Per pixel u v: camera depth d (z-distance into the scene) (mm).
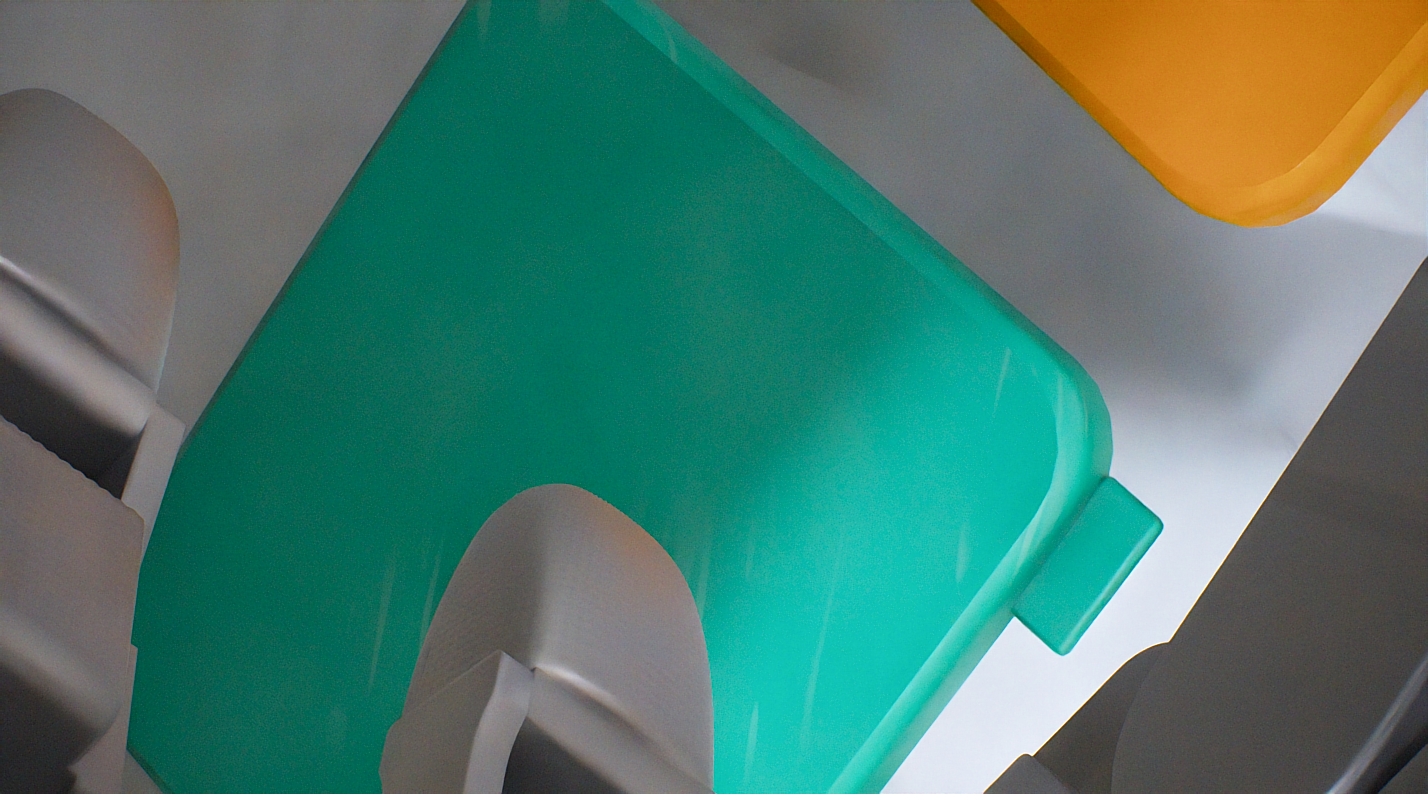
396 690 619
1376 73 518
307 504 635
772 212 580
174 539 653
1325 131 523
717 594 581
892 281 566
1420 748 101
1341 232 687
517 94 614
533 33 613
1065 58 550
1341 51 522
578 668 232
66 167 220
